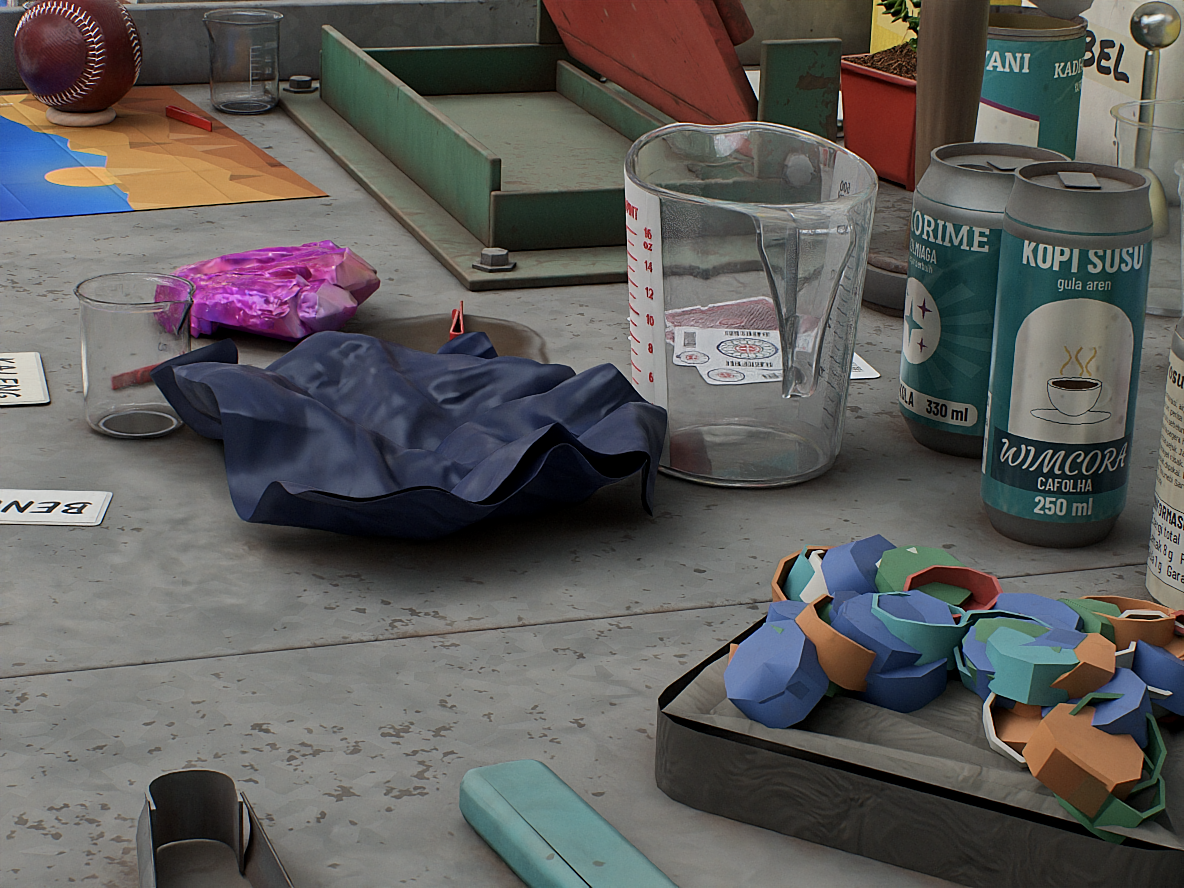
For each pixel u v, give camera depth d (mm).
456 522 934
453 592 917
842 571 804
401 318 1223
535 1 1756
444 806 765
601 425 980
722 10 1440
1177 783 732
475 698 836
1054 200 935
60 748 792
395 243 1350
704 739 761
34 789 767
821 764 799
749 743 811
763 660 758
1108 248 935
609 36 1541
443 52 1657
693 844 748
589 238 1329
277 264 1186
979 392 1051
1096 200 931
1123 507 983
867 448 1074
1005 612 764
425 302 1251
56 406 1090
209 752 793
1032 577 948
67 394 1105
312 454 971
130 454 1038
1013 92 1370
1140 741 727
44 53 1541
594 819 726
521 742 807
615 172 1486
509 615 899
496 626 891
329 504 909
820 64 1339
